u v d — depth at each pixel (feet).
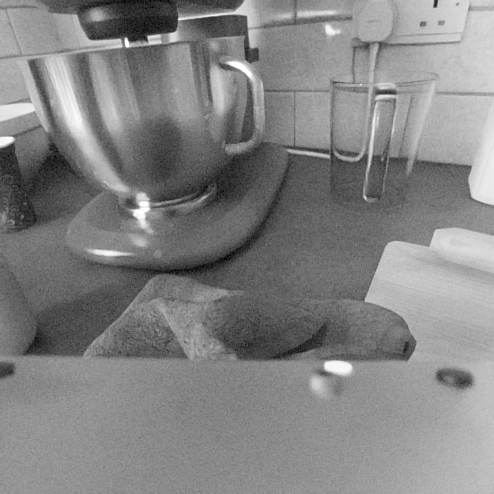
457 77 1.426
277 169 1.462
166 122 0.804
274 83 1.900
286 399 0.169
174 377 0.200
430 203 1.292
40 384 0.182
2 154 1.214
